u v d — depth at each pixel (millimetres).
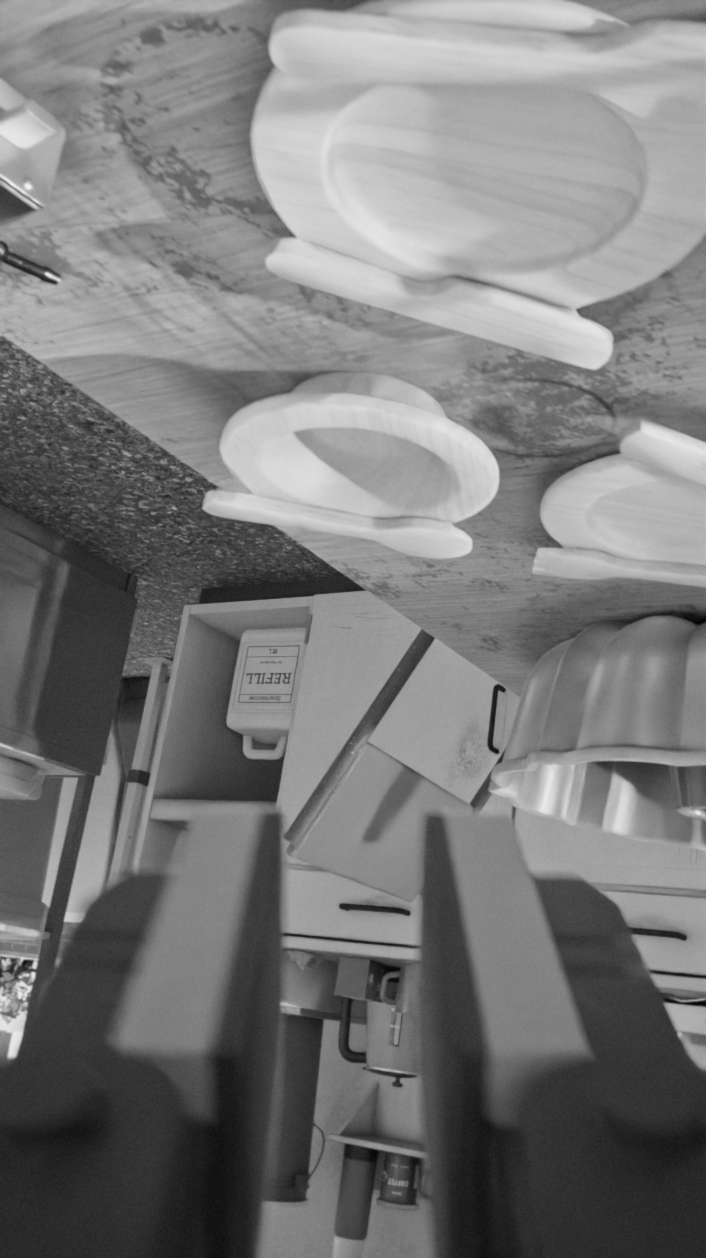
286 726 2979
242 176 389
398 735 2624
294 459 534
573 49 300
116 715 4116
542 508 564
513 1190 56
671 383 470
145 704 3826
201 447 578
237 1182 65
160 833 2957
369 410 459
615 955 82
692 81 302
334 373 493
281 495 543
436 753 2563
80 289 464
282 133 349
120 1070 60
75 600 2911
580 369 469
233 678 3224
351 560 691
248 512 549
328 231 389
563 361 431
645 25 293
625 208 369
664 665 652
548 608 722
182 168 389
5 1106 54
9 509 2794
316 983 2811
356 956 2544
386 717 2655
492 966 72
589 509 569
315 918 2576
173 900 80
